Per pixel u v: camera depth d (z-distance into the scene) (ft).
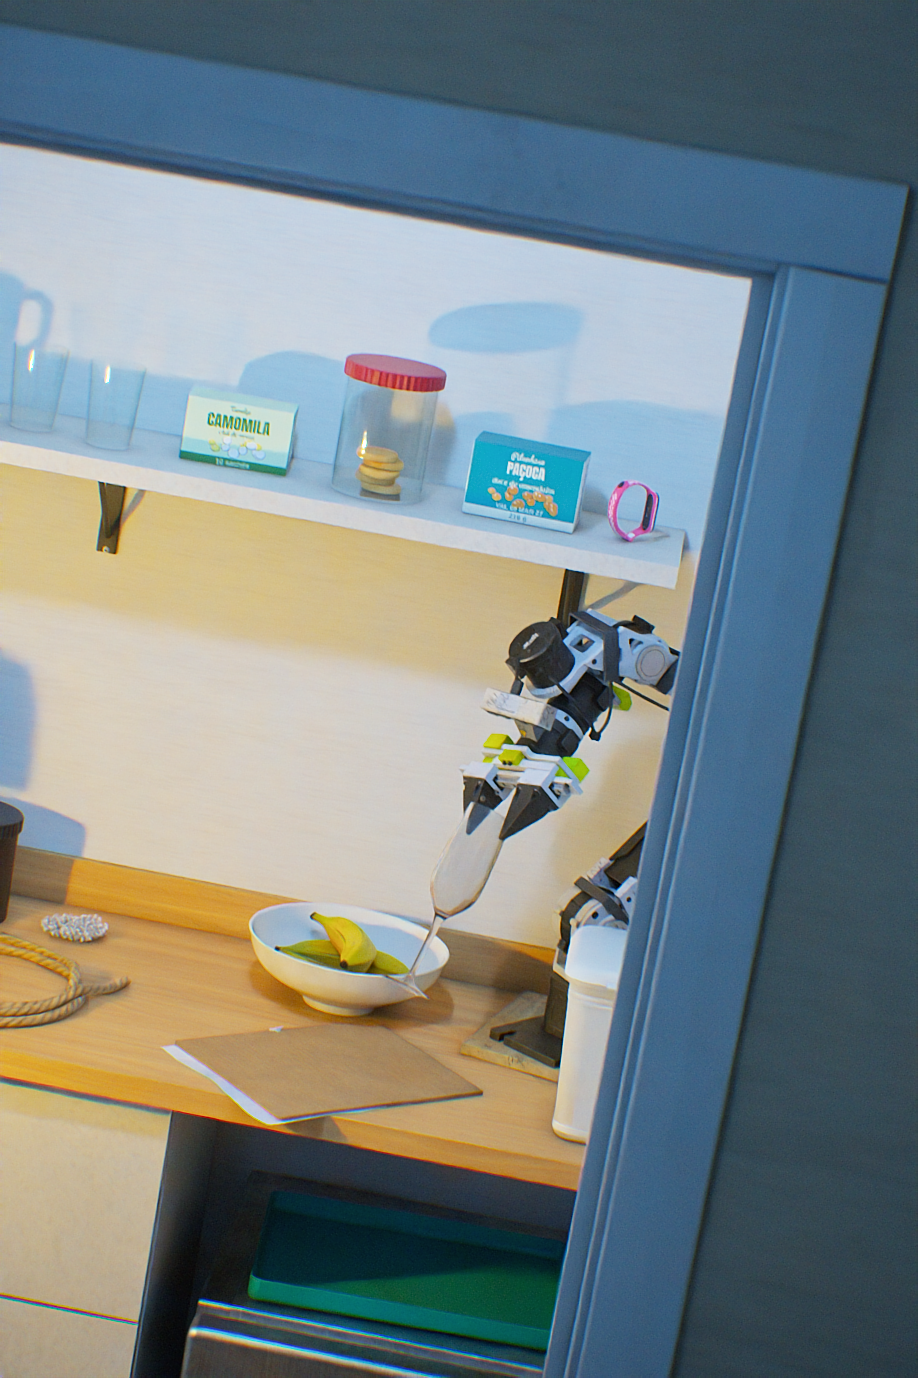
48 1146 12.488
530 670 12.606
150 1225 12.518
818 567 5.933
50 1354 12.678
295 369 13.406
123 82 5.864
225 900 13.889
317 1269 13.107
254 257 13.321
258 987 13.410
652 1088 6.189
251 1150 14.176
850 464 5.888
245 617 13.656
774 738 6.010
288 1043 12.844
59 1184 12.518
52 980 13.108
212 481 12.801
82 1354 12.664
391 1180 14.143
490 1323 12.736
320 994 13.045
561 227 5.890
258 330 13.386
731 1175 6.253
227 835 13.873
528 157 5.822
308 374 13.405
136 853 13.930
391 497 13.045
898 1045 6.164
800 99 5.799
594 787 13.669
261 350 13.403
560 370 13.300
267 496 12.792
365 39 5.851
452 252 13.238
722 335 13.204
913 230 5.830
